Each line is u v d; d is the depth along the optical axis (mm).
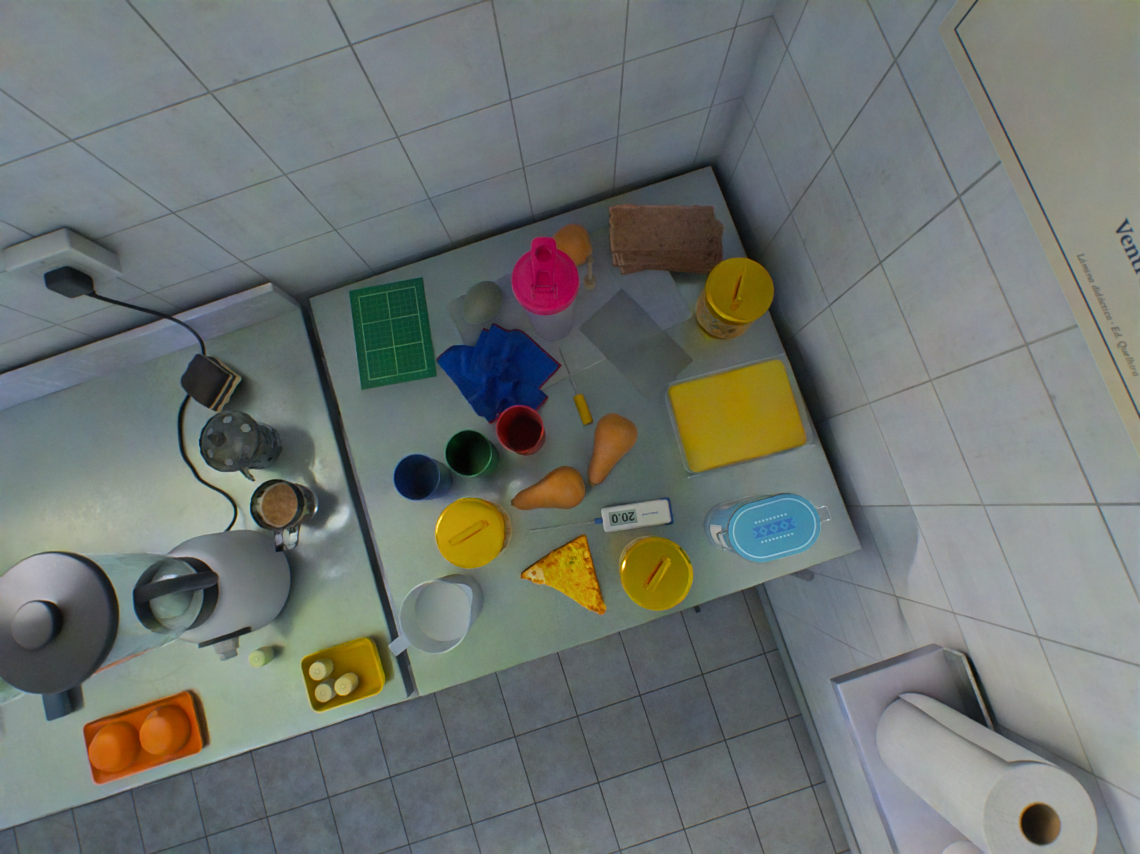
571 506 918
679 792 1734
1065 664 600
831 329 854
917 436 730
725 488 958
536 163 885
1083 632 562
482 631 944
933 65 519
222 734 938
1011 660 687
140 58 527
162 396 1017
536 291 770
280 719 938
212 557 830
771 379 934
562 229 963
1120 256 408
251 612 863
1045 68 416
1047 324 492
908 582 872
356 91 645
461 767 1767
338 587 962
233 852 1760
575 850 1724
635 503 947
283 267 935
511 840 1735
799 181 807
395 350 1008
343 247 936
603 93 780
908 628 918
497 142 808
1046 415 524
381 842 1748
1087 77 390
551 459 976
